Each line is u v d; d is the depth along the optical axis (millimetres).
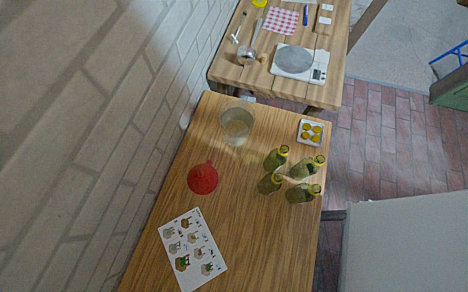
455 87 1436
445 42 1889
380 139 1510
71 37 230
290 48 760
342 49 791
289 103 1644
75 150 283
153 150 527
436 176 1394
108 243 443
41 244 272
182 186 636
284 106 1633
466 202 286
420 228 341
